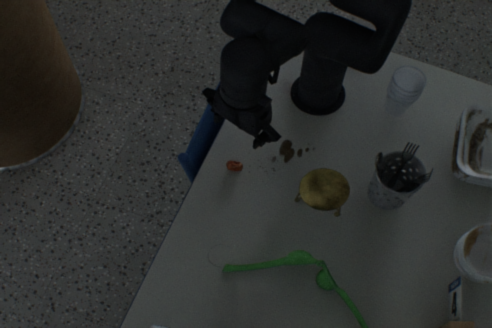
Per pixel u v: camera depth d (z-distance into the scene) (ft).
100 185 6.862
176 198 6.815
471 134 4.673
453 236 4.505
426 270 4.398
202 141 4.829
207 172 4.691
